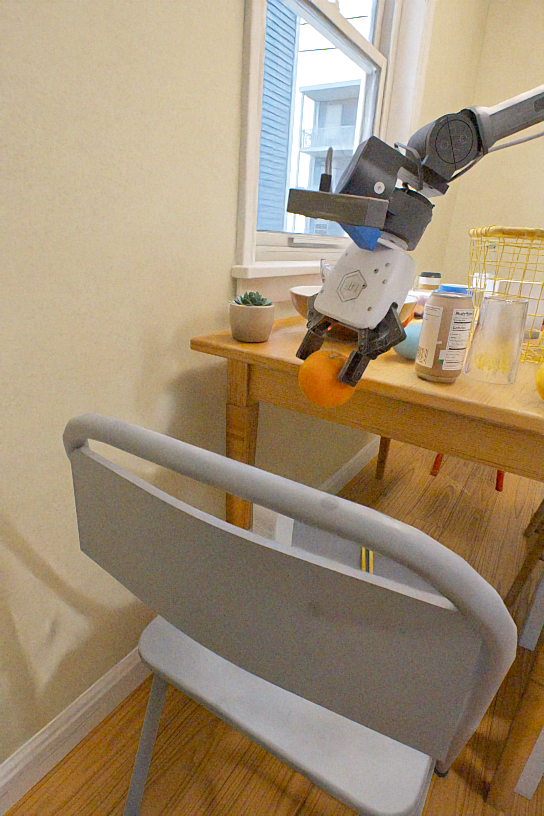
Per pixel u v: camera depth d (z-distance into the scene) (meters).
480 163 2.155
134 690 0.957
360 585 0.272
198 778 0.807
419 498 1.761
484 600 0.236
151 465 0.859
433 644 0.263
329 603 0.286
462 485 1.877
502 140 2.082
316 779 0.421
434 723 0.280
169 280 0.785
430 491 1.816
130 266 0.709
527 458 0.607
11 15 0.492
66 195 0.595
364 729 0.464
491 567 1.400
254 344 0.795
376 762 0.434
